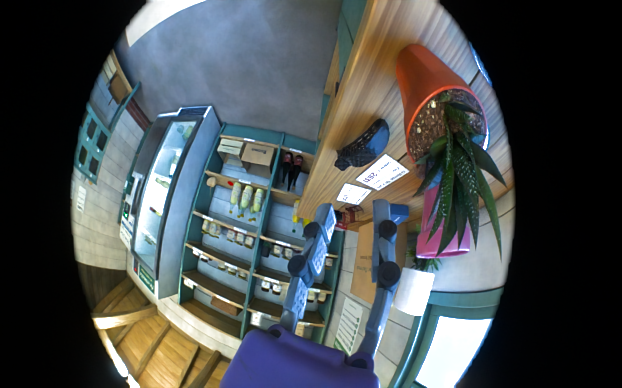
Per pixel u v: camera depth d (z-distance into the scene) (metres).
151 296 1.180
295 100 1.132
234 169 1.745
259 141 1.488
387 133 0.144
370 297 0.397
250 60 0.819
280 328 0.058
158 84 0.847
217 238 1.534
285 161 1.485
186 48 0.598
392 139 0.167
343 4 0.284
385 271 0.056
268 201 1.390
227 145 1.621
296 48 0.703
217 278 1.427
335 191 0.375
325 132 0.225
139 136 1.302
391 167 0.216
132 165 1.274
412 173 0.206
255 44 0.694
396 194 0.290
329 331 1.085
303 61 0.788
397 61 0.073
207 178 1.440
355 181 0.303
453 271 0.222
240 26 0.549
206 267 1.440
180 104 1.231
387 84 0.104
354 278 0.546
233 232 1.301
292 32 0.597
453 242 0.114
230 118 1.467
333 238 1.533
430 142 0.059
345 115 0.165
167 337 0.968
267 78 0.968
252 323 1.122
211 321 1.077
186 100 1.185
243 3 0.386
